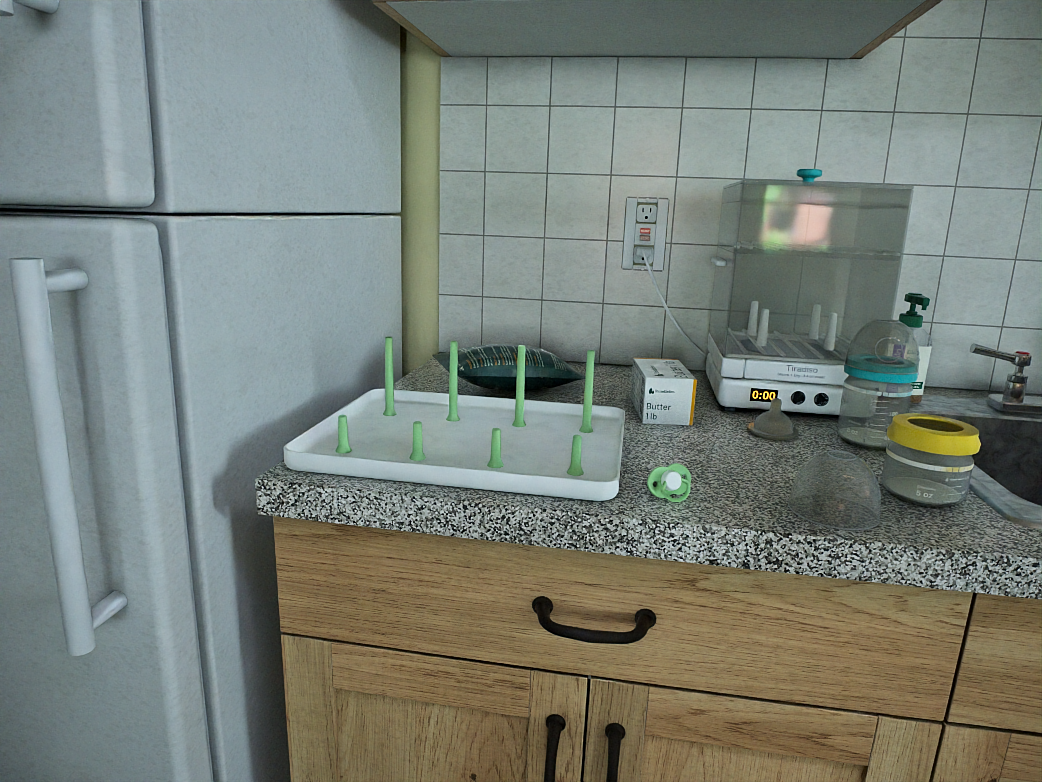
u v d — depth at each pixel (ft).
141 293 1.899
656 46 3.376
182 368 2.116
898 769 2.145
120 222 1.826
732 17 2.829
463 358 3.211
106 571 2.088
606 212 3.825
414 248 4.075
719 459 2.521
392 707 2.449
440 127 3.867
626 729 2.276
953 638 2.014
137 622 2.115
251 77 2.342
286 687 2.476
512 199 3.895
